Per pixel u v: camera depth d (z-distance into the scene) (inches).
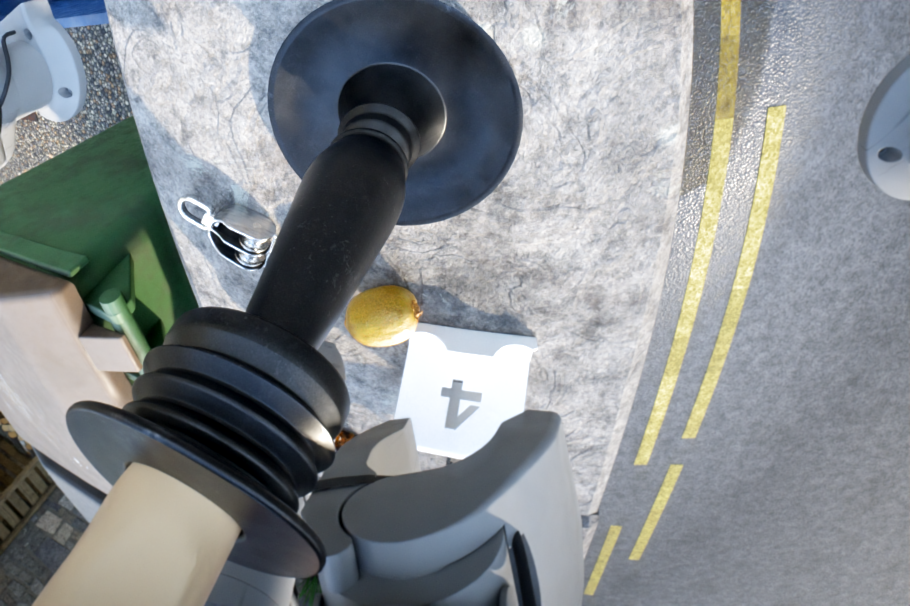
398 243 12.26
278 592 5.52
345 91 11.44
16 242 20.61
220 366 3.66
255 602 5.14
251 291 14.76
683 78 8.88
